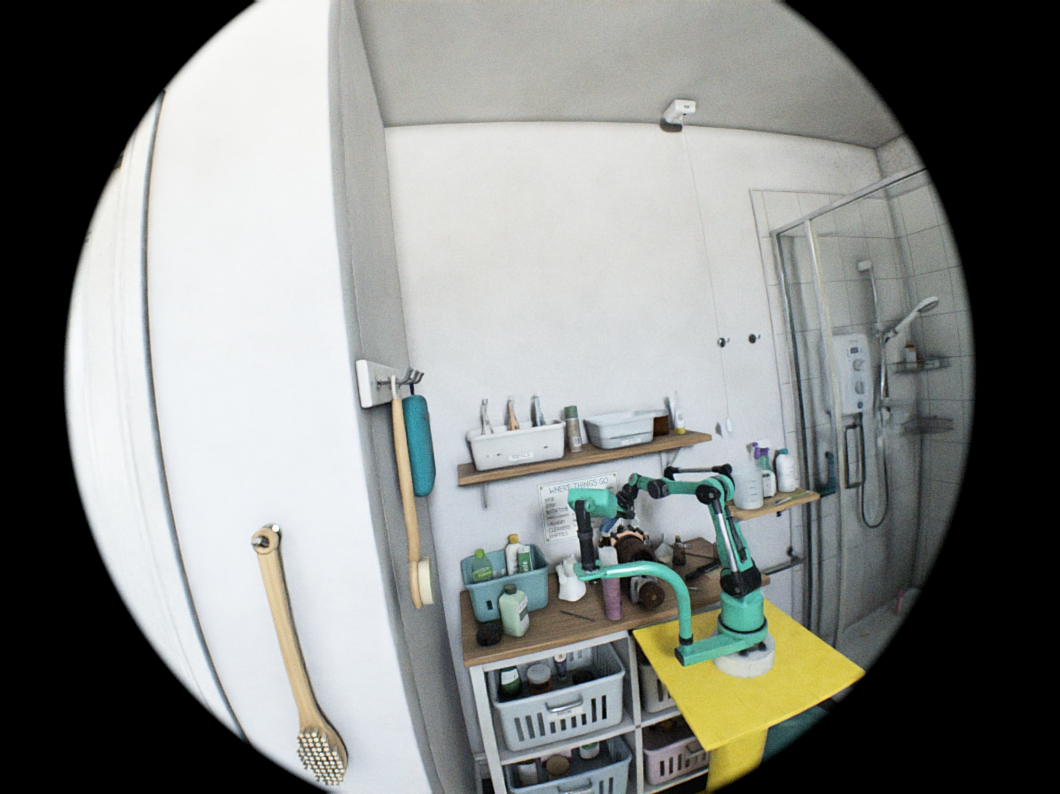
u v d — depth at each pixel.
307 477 0.526
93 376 0.526
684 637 0.765
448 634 1.327
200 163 0.506
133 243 0.474
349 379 0.539
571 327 1.425
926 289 1.606
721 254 1.538
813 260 1.379
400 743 0.534
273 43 0.524
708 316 1.520
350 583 0.531
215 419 0.506
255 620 0.506
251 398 0.515
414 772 0.536
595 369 1.437
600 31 1.008
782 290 1.552
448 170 1.363
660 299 1.487
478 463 1.193
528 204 1.409
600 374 1.440
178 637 0.470
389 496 0.694
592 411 1.432
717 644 0.773
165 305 0.496
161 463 0.486
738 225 1.556
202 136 0.506
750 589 0.785
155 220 0.494
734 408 1.531
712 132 1.550
